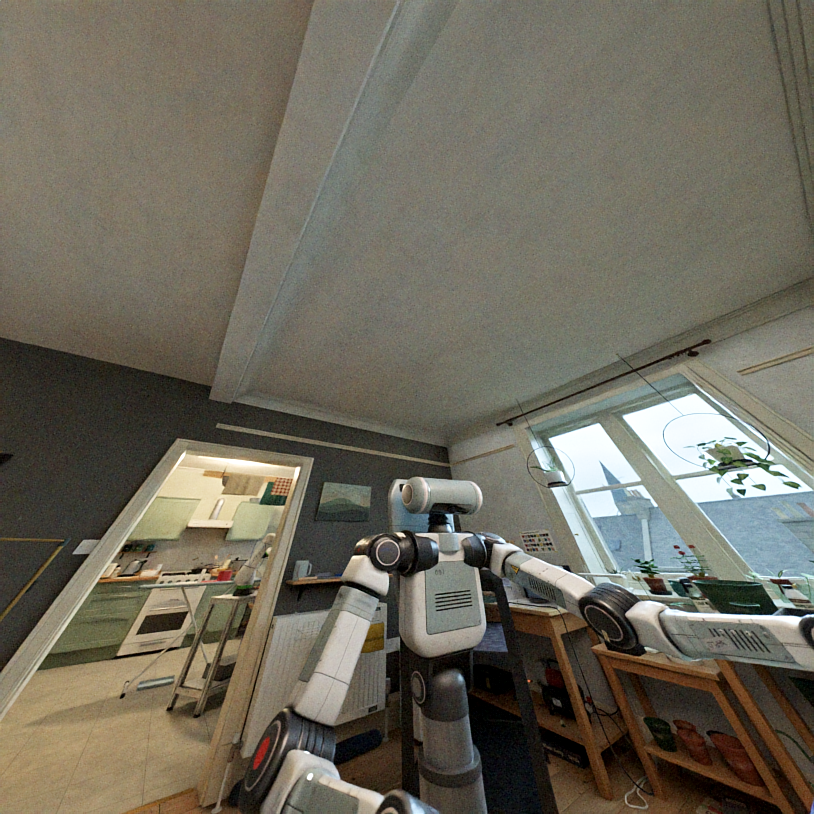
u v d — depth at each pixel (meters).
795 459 1.419
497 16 0.795
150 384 2.230
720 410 1.952
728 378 1.783
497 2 0.774
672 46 0.853
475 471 3.180
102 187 1.131
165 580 3.465
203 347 2.024
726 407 1.712
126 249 1.361
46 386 1.859
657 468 2.080
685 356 2.041
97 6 0.762
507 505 2.659
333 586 1.989
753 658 0.360
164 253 1.383
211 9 0.771
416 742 1.541
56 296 1.605
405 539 0.676
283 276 1.362
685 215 1.297
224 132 0.994
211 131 0.990
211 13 0.776
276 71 0.872
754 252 1.472
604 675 1.644
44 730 1.734
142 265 1.438
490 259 1.461
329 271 1.492
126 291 1.579
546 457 2.697
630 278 1.596
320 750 0.377
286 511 2.168
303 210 1.099
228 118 0.962
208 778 1.241
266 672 1.464
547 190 1.187
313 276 1.516
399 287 1.596
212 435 2.228
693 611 1.487
